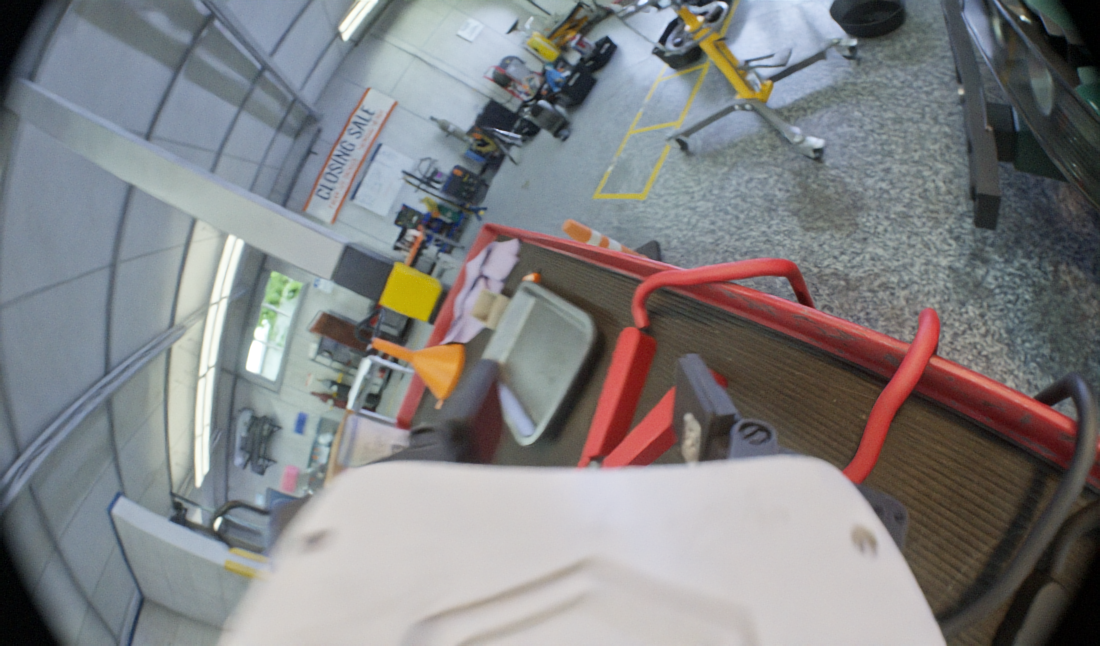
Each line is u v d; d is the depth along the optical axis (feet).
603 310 1.111
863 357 0.433
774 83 4.117
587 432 0.950
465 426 0.298
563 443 1.013
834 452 0.427
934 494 0.255
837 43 2.816
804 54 3.329
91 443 3.851
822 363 0.505
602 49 10.647
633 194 6.335
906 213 2.175
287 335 18.573
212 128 7.405
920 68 1.965
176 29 3.203
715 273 0.617
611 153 7.748
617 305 1.063
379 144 17.910
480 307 1.862
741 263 0.586
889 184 2.375
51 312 2.225
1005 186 1.179
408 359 1.961
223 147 8.608
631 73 8.772
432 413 2.147
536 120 11.151
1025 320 0.980
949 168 1.750
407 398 2.507
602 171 7.759
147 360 6.814
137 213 5.160
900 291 2.123
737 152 4.439
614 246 4.874
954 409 0.274
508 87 19.533
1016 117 0.515
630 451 0.705
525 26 18.940
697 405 0.311
